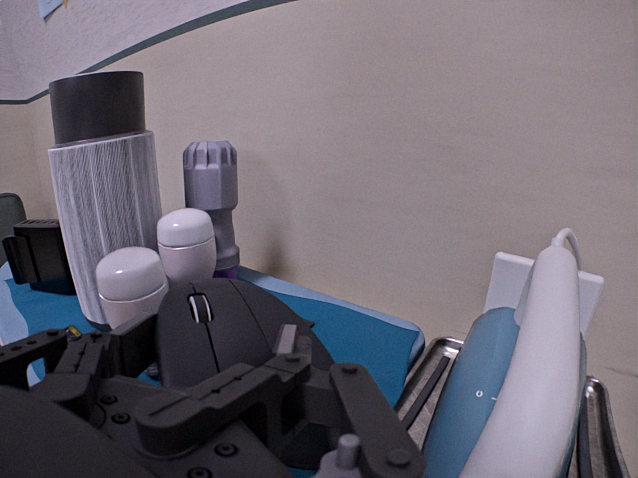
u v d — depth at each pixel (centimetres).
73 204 26.7
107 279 21.3
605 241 25.7
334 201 41.5
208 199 36.1
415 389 28.0
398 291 40.2
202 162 35.2
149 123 58.7
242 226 51.8
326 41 35.4
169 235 29.4
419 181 34.9
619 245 25.0
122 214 28.8
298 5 35.6
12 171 112.5
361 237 40.9
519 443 9.0
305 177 42.8
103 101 25.2
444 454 15.6
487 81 27.9
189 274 30.9
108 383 8.6
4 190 111.4
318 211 43.2
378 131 35.7
